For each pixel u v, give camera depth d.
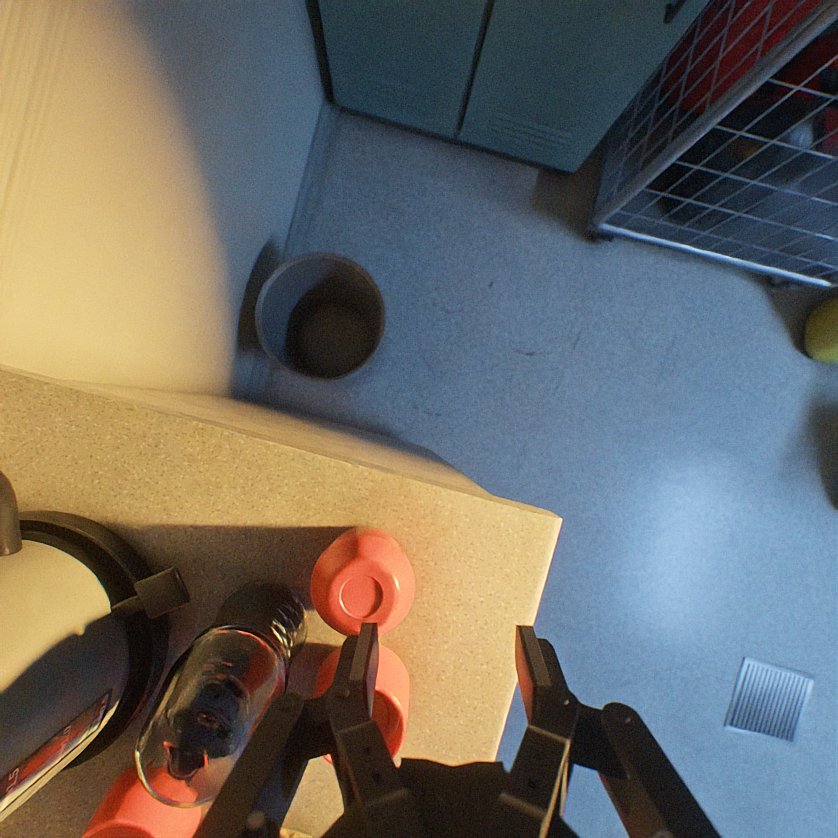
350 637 0.208
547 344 1.259
